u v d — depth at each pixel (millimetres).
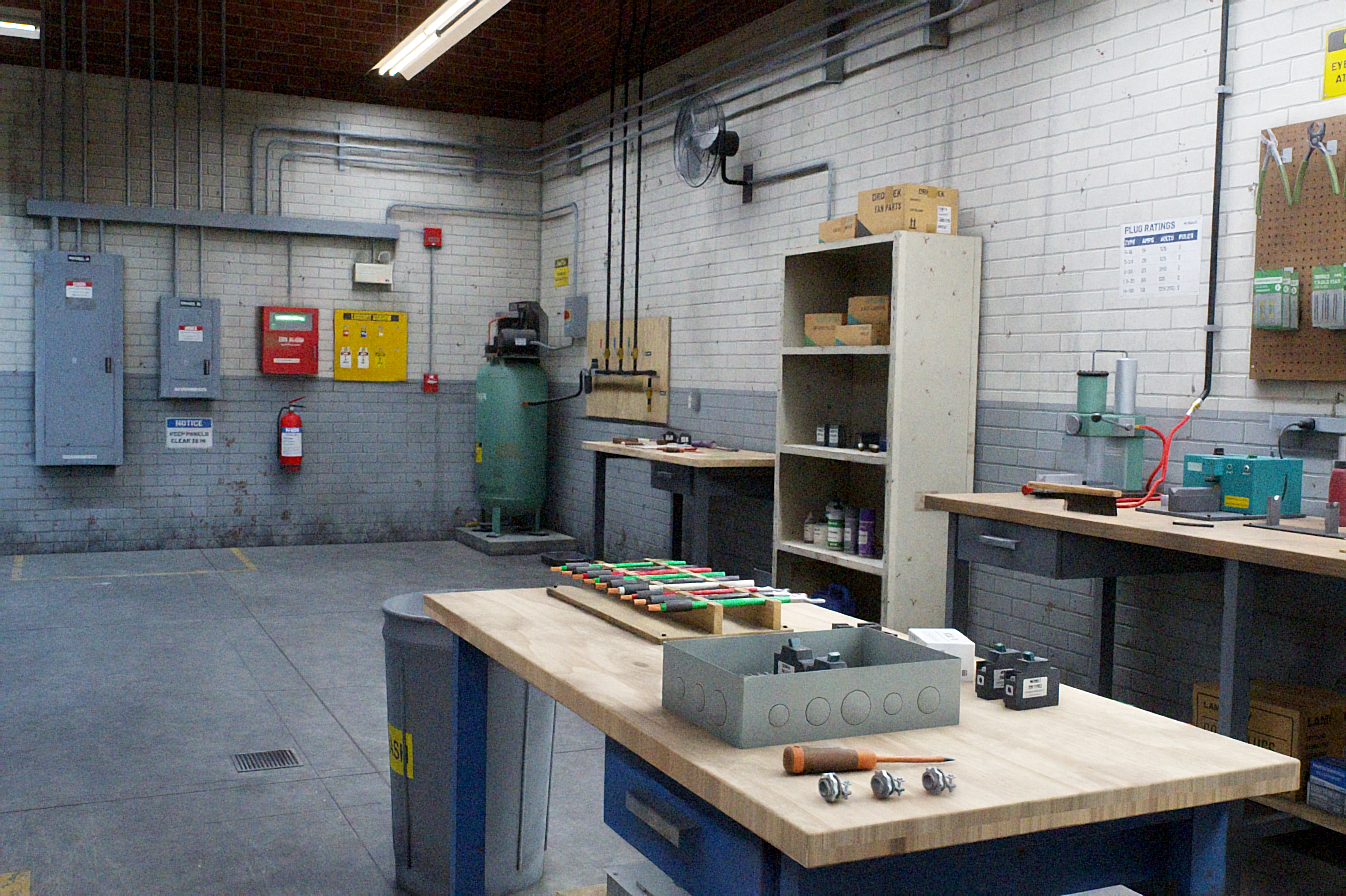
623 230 8407
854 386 6124
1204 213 4284
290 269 9215
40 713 4778
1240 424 4159
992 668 1880
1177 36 4383
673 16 7904
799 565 6082
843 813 1377
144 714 4797
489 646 2266
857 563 5396
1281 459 3798
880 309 5465
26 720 4681
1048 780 1508
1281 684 3778
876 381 5961
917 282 5170
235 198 9087
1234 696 3266
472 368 9882
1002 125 5188
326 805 3846
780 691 1624
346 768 4206
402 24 9498
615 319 8734
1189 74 4338
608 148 8829
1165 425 4438
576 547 9364
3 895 3146
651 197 8205
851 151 6162
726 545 7319
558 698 1960
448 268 9756
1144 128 4517
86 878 3263
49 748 4349
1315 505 3914
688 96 7437
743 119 7116
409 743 3174
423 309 9695
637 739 1697
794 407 6017
